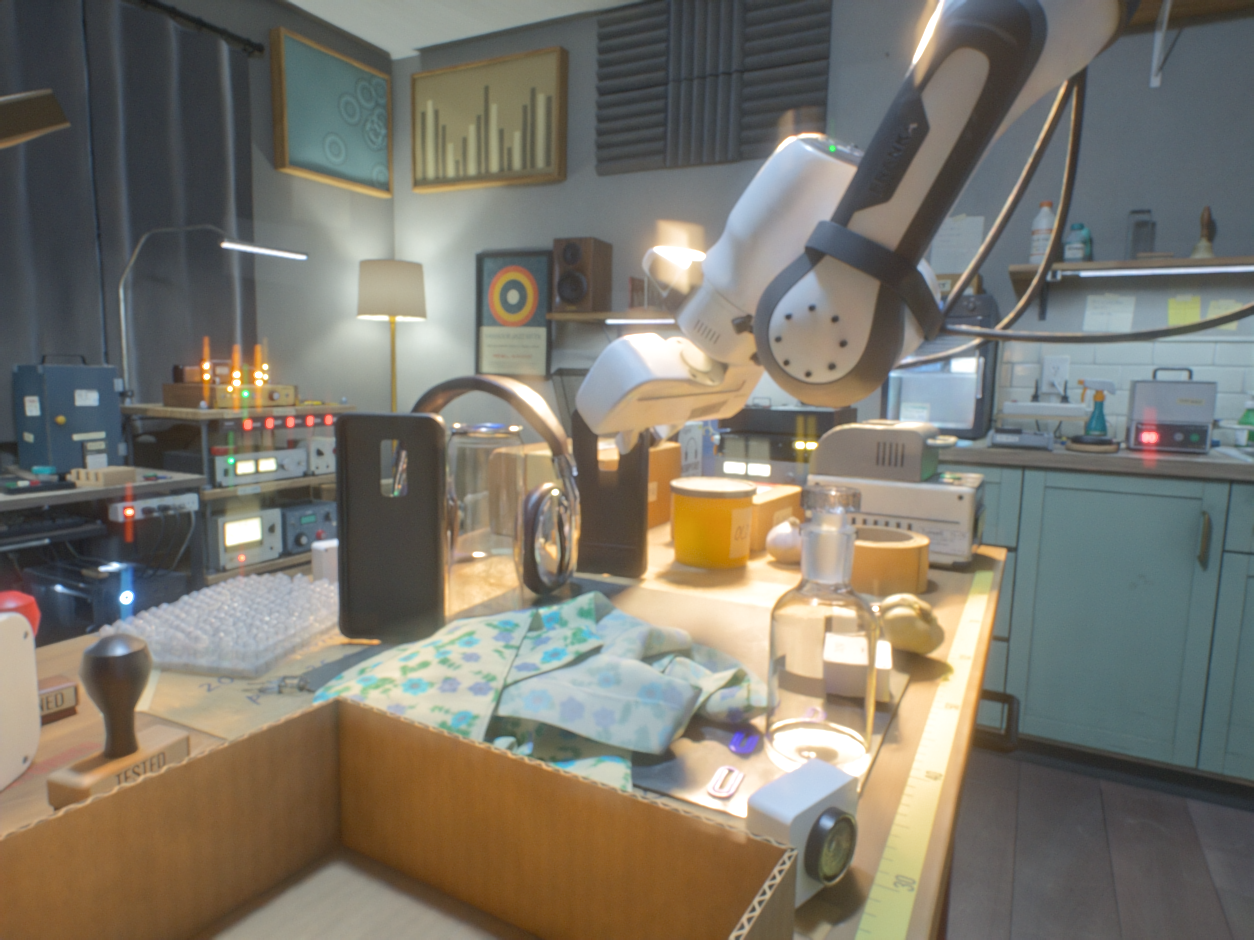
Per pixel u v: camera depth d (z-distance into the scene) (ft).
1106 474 6.515
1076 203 7.977
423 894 1.000
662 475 3.455
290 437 10.746
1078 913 5.209
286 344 10.574
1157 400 6.775
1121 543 6.530
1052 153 8.029
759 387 9.711
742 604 2.284
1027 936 4.984
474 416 11.799
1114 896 5.388
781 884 0.715
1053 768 7.141
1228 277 7.472
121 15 8.325
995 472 6.902
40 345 7.933
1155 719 6.547
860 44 8.768
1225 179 7.407
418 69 11.620
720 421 8.593
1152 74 7.571
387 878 1.030
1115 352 7.938
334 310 11.242
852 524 2.899
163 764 1.264
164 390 8.087
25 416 7.338
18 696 1.272
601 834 0.868
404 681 1.389
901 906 1.012
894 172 1.533
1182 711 6.439
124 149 8.460
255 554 8.305
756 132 9.278
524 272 11.099
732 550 2.715
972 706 1.635
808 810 0.994
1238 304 7.453
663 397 2.252
